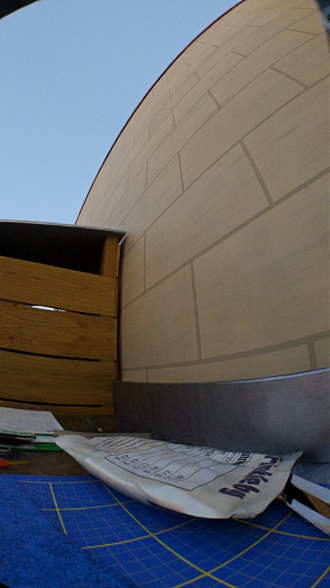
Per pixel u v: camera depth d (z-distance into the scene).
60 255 0.835
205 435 0.259
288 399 0.182
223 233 0.387
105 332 0.662
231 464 0.140
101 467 0.119
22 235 0.632
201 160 0.488
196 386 0.296
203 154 0.485
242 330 0.318
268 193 0.311
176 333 0.454
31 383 0.474
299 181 0.263
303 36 0.187
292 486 0.083
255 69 0.345
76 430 0.326
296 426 0.165
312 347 0.222
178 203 0.541
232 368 0.318
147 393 0.403
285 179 0.284
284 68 0.265
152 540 0.062
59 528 0.054
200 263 0.428
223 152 0.420
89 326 0.638
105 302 0.697
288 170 0.279
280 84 0.282
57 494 0.099
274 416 0.189
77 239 0.761
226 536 0.062
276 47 0.272
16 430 0.233
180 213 0.524
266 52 0.305
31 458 0.159
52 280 0.614
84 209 2.477
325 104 0.206
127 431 0.355
